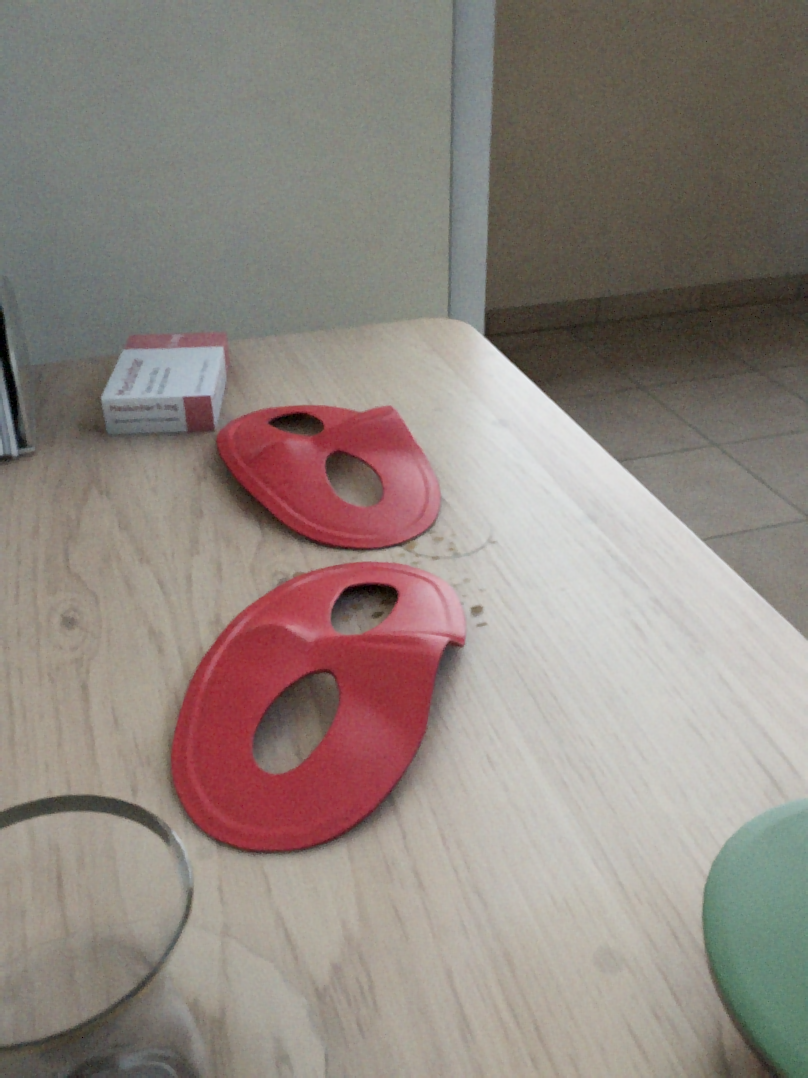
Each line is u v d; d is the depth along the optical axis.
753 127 2.740
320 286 0.825
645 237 2.809
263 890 0.327
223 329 0.818
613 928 0.314
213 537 0.510
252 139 0.751
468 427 0.615
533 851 0.340
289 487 0.526
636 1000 0.293
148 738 0.387
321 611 0.431
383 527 0.508
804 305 3.017
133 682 0.416
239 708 0.382
